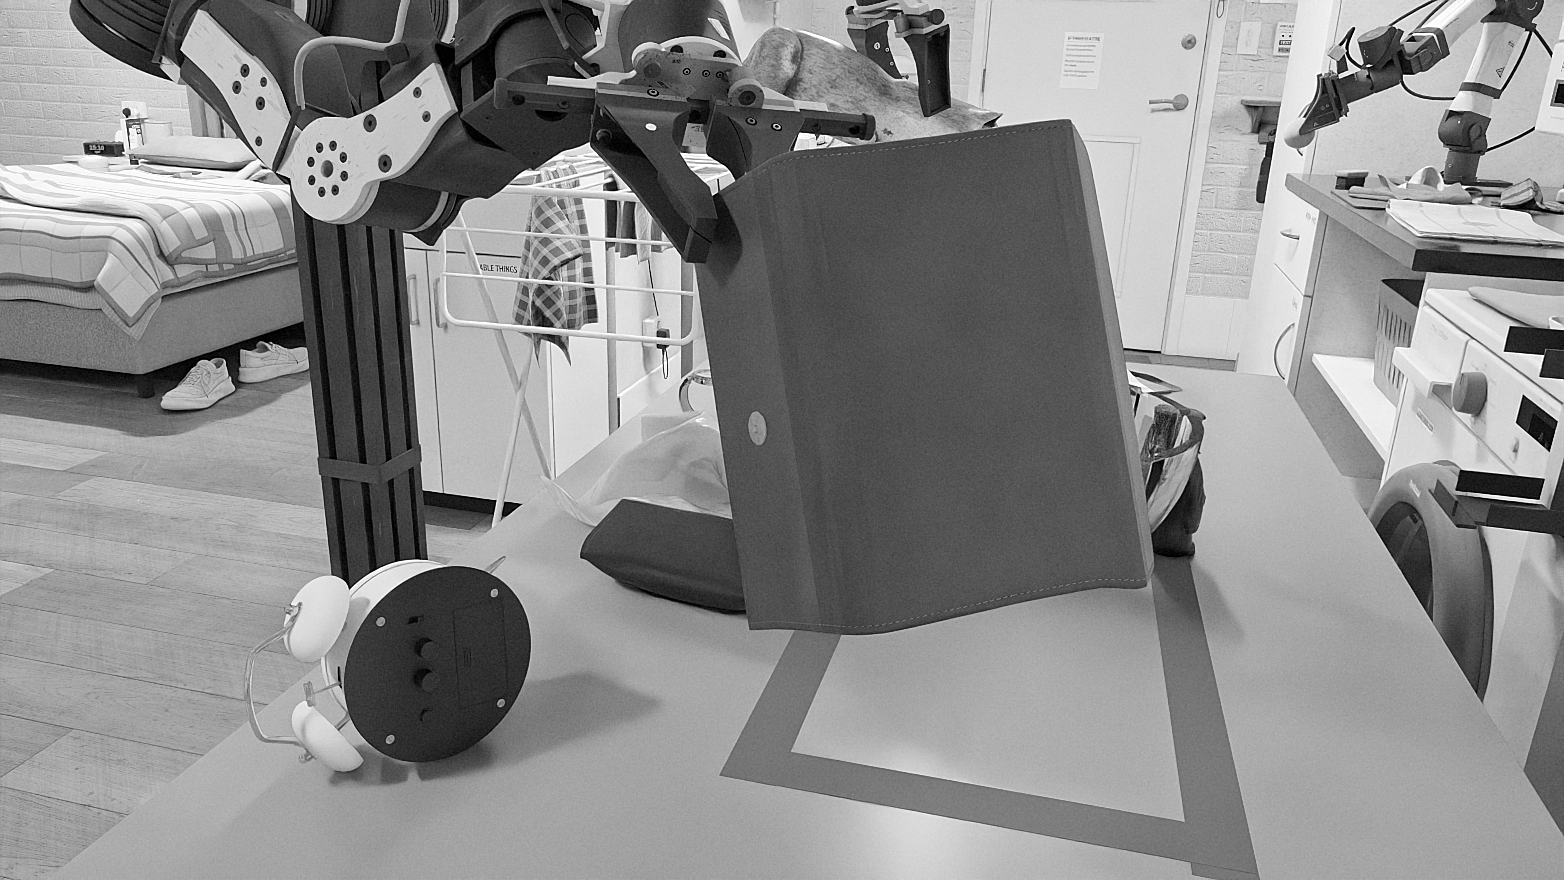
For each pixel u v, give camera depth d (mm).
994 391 442
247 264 3894
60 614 2313
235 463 3152
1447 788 645
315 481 3044
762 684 726
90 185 4133
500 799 608
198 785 611
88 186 4106
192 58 688
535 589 842
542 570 873
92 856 556
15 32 5606
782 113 520
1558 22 2528
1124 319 4682
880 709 703
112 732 1933
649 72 508
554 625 791
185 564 2547
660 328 3185
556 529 947
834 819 601
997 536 438
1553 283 1607
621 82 519
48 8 5517
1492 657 1249
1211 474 1125
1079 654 776
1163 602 855
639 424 1215
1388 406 2070
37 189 3868
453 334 2681
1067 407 446
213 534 2704
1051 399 445
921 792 625
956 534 436
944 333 440
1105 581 444
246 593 2426
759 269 458
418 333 2704
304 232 915
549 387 2667
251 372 3866
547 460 2722
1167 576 898
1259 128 4329
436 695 631
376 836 577
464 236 2070
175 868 550
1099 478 446
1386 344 2119
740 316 475
